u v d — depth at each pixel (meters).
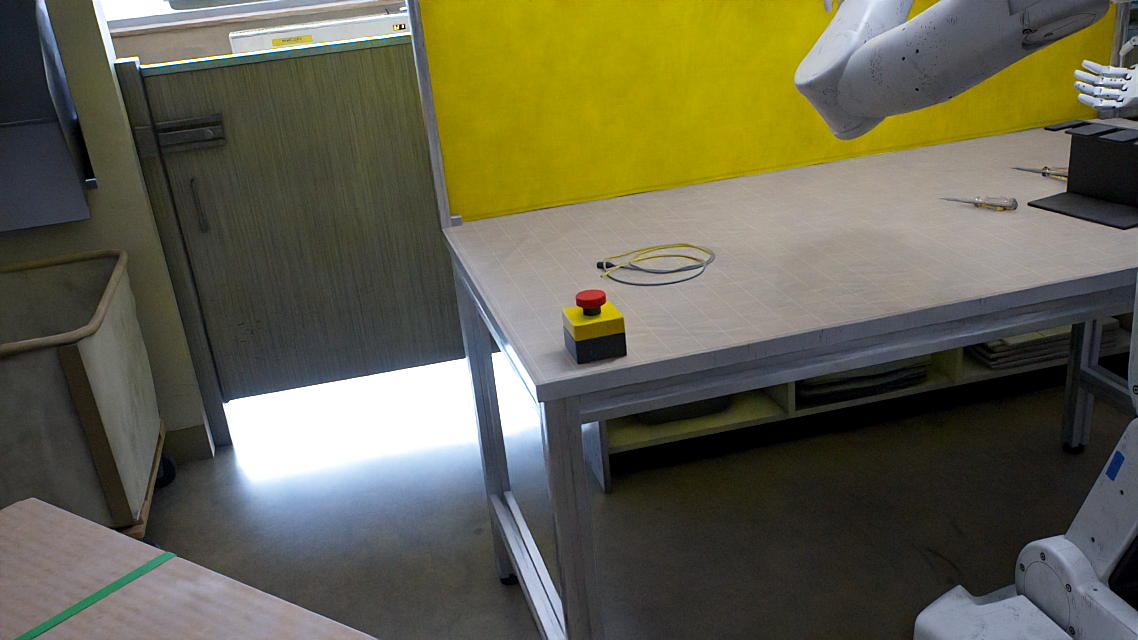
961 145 2.329
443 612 2.375
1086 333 2.584
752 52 2.173
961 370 2.885
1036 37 1.140
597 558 2.506
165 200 2.891
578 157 2.166
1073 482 2.609
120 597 0.958
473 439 3.088
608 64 2.111
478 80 2.057
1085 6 1.080
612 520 2.644
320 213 3.013
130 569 0.997
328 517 2.778
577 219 2.101
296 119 2.903
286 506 2.847
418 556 2.580
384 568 2.548
